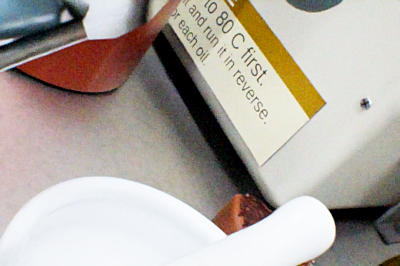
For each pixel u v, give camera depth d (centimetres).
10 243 12.9
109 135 27.5
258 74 30.3
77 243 18.0
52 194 15.0
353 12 27.0
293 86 28.8
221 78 32.0
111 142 27.2
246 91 30.7
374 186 33.8
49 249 17.1
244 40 31.1
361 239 38.0
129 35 26.9
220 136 34.9
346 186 31.0
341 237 36.2
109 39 26.3
